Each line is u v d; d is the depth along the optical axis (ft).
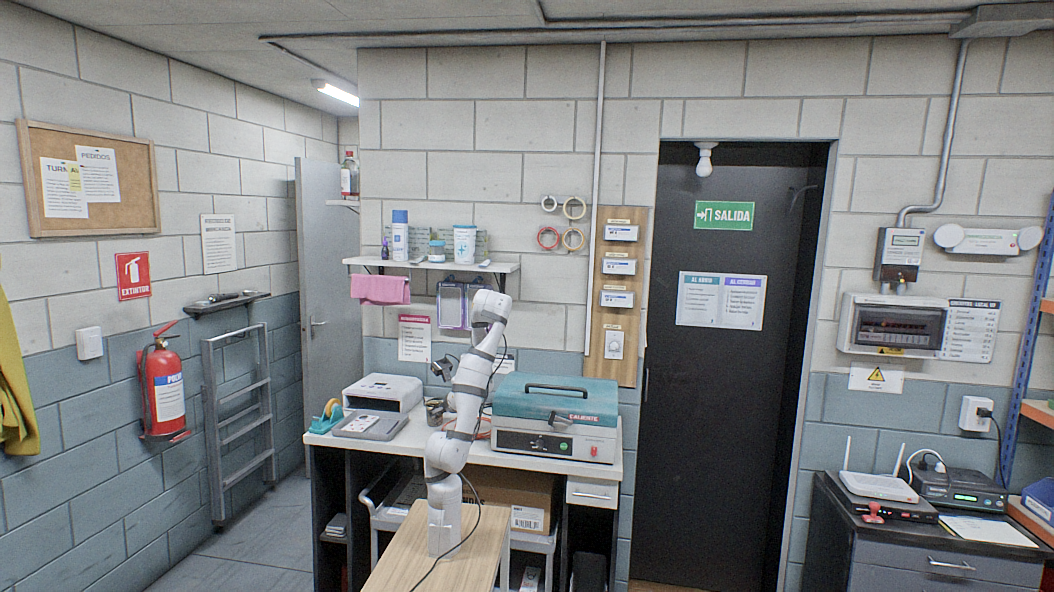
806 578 6.596
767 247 7.056
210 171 8.364
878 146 5.838
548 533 5.889
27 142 5.741
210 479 8.620
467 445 4.448
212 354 8.294
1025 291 5.802
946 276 5.914
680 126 6.166
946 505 5.758
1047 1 4.764
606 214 6.429
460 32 5.924
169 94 7.544
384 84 6.717
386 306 7.186
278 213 10.087
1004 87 5.551
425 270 7.004
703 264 7.236
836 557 5.808
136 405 7.310
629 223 6.395
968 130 5.666
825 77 5.825
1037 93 5.518
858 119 5.832
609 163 6.372
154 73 7.291
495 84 6.471
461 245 6.246
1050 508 5.432
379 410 6.648
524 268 6.760
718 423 7.534
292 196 10.486
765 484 7.549
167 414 7.225
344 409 6.681
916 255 5.761
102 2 5.524
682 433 7.650
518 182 6.603
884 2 4.852
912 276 5.835
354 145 12.017
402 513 6.237
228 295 8.628
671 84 6.114
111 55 6.681
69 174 6.206
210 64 7.840
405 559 4.468
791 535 6.685
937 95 5.678
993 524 5.507
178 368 7.309
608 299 6.438
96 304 6.666
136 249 7.165
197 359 8.328
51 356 6.177
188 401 8.203
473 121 6.590
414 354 7.208
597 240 6.497
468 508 5.251
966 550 5.272
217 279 8.659
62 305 6.263
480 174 6.674
